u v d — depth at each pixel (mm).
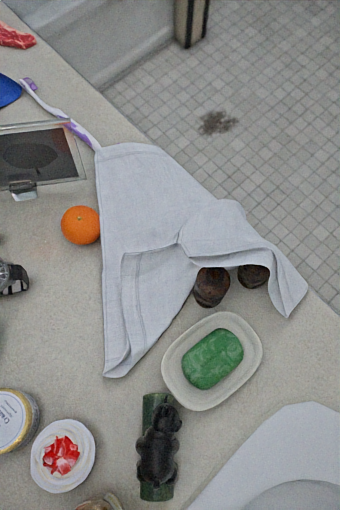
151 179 570
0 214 575
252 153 1659
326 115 1738
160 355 514
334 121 1729
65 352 512
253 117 1722
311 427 482
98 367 506
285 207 1576
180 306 526
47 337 517
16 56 676
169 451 429
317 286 1466
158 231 552
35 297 535
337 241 1532
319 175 1632
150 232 554
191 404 480
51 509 453
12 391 449
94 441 478
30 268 549
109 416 487
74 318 527
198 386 479
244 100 1752
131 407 492
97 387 498
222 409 494
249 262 458
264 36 1884
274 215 1562
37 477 429
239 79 1792
